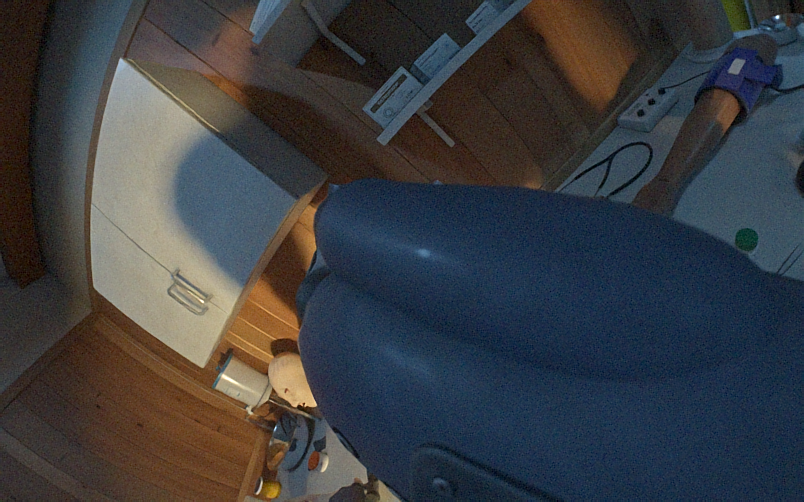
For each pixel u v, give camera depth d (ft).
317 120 1.860
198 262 1.499
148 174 1.160
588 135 1.950
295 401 2.350
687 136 0.911
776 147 0.505
